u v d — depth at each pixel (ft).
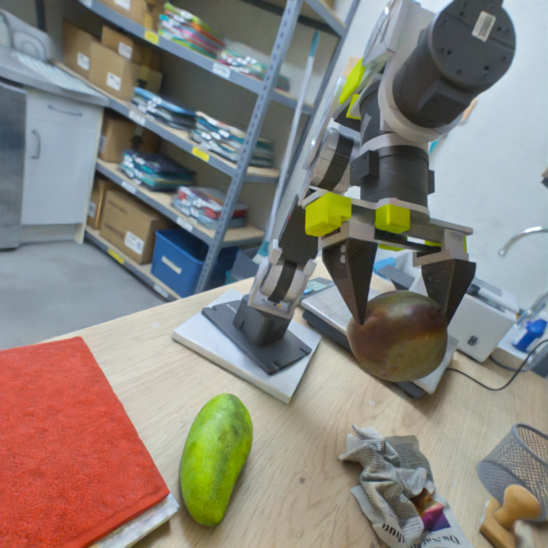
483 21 0.816
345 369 2.386
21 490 1.142
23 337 5.441
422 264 1.101
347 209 0.887
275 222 7.390
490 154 5.379
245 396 1.858
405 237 1.031
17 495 1.131
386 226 0.930
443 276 1.034
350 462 1.752
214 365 1.967
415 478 1.694
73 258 7.543
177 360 1.901
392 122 0.936
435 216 5.878
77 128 6.812
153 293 7.488
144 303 7.102
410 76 0.859
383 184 0.986
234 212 6.894
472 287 3.157
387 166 0.990
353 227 0.887
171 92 8.117
